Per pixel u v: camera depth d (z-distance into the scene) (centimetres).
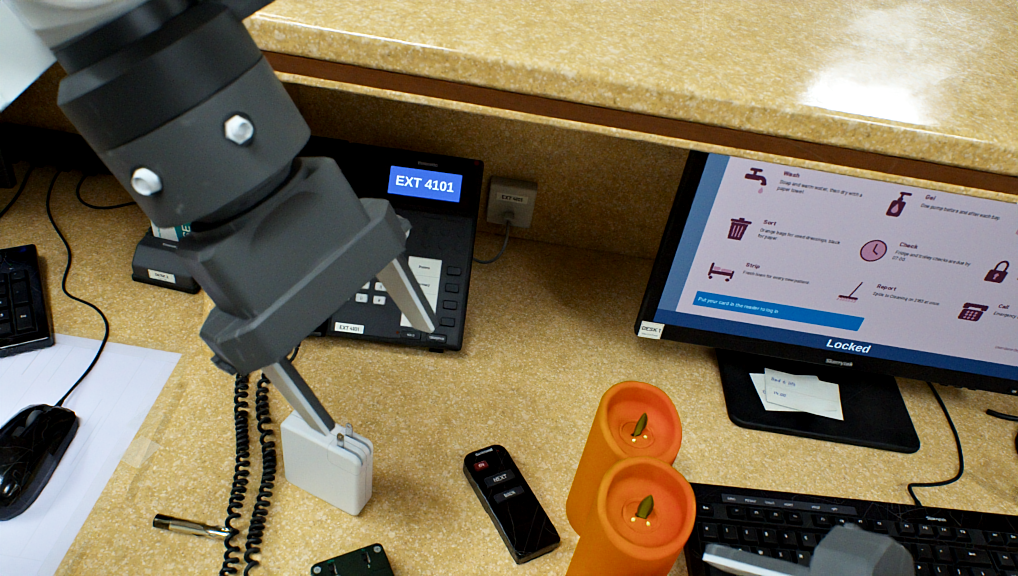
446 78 50.9
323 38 49.6
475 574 65.5
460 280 81.8
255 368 37.4
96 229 91.9
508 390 81.8
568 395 82.5
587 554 59.1
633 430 64.0
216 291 36.7
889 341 79.8
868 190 69.7
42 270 85.5
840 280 75.7
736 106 50.4
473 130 92.6
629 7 59.5
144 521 64.9
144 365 77.4
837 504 73.6
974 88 56.9
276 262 36.6
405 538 67.1
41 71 34.0
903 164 52.3
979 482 81.4
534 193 95.3
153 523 64.0
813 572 31.4
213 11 32.1
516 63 49.8
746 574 36.1
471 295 92.4
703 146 52.6
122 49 30.2
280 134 34.2
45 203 94.2
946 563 70.6
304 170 37.2
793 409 83.8
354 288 39.4
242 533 65.4
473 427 77.4
